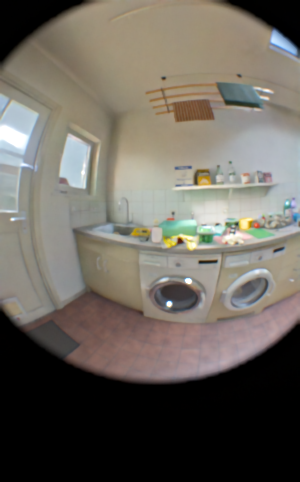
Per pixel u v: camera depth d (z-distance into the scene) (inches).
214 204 46.57
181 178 46.91
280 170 36.93
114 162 64.83
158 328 20.03
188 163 52.40
